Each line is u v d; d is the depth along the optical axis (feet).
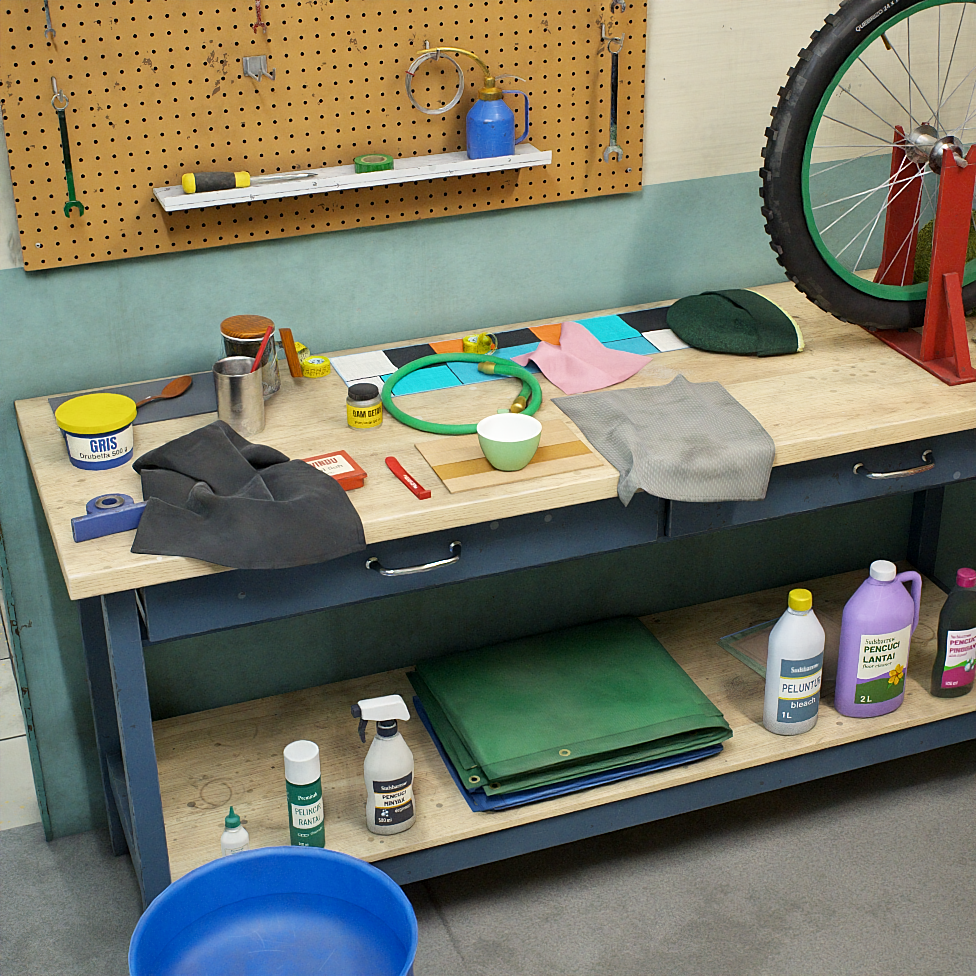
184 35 8.451
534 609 10.851
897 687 9.914
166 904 8.060
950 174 8.789
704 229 10.083
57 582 9.586
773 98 9.866
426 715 9.904
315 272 9.328
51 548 9.483
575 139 9.447
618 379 9.129
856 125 10.143
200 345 9.275
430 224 9.447
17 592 9.526
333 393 9.053
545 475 8.166
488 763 9.138
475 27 8.964
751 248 10.256
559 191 9.551
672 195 9.907
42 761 10.055
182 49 8.477
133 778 8.185
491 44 9.036
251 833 9.083
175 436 8.613
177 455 8.003
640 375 9.212
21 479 9.244
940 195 8.837
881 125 10.205
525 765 9.115
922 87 10.191
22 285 8.786
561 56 9.206
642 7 9.249
